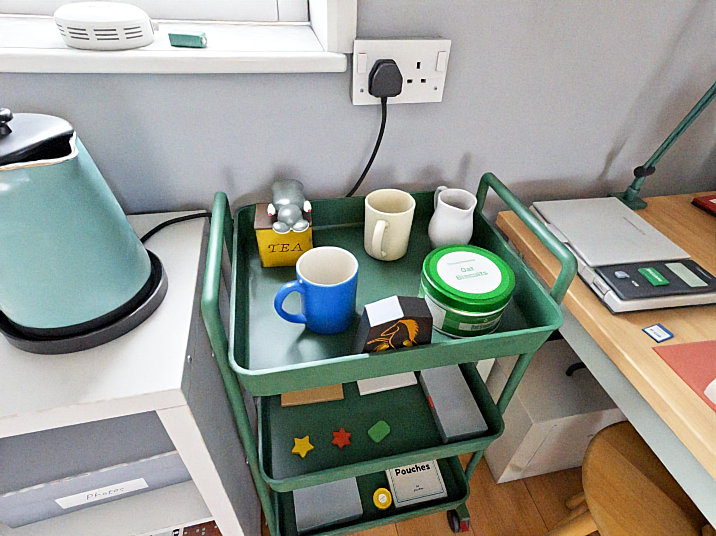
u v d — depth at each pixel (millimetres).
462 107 704
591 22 660
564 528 773
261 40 628
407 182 779
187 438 495
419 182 785
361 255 674
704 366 508
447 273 539
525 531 1013
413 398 783
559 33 659
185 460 527
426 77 623
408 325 437
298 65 577
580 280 624
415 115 694
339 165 724
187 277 562
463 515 951
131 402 428
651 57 723
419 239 716
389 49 586
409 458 662
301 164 707
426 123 708
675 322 564
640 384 500
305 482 635
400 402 775
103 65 530
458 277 534
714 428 445
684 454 489
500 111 725
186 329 491
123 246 462
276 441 709
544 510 1051
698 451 440
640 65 728
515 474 1075
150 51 546
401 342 459
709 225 758
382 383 796
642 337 540
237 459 742
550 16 639
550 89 719
